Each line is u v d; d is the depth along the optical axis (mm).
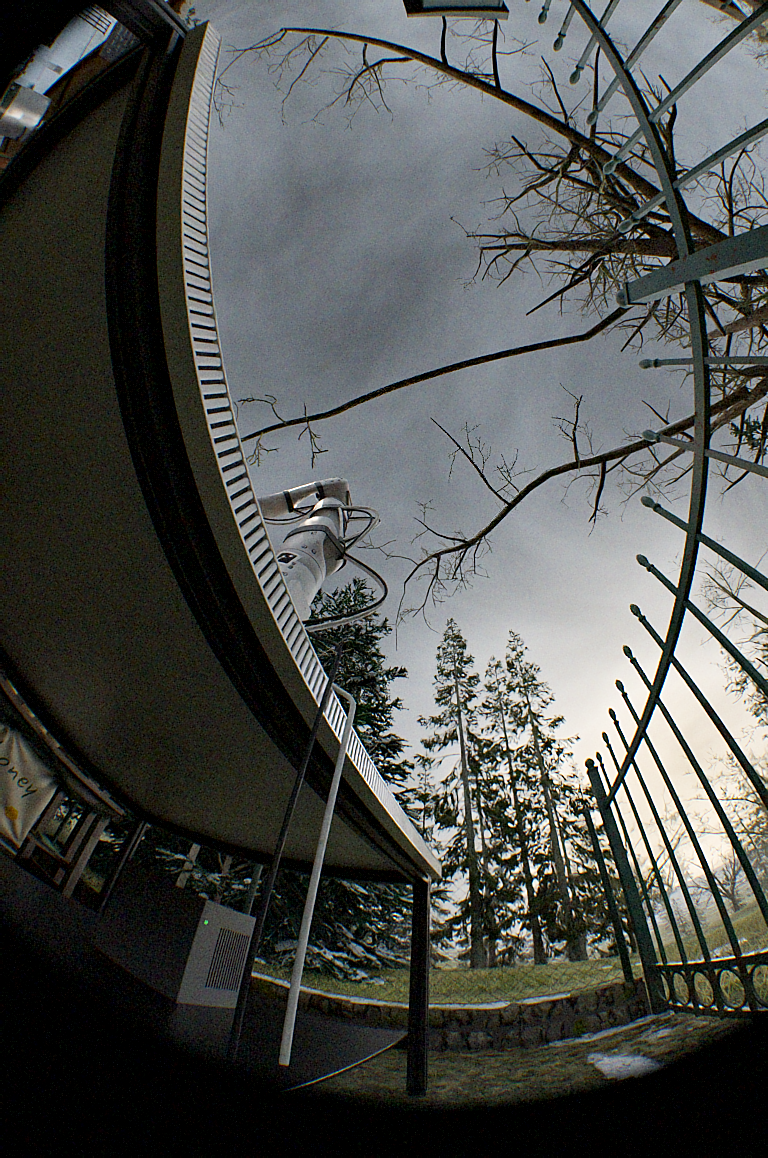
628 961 403
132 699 400
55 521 289
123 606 327
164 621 330
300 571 485
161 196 161
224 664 292
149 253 186
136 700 399
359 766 392
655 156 387
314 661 352
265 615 289
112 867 410
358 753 403
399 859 504
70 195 148
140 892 245
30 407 237
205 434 234
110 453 262
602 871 881
